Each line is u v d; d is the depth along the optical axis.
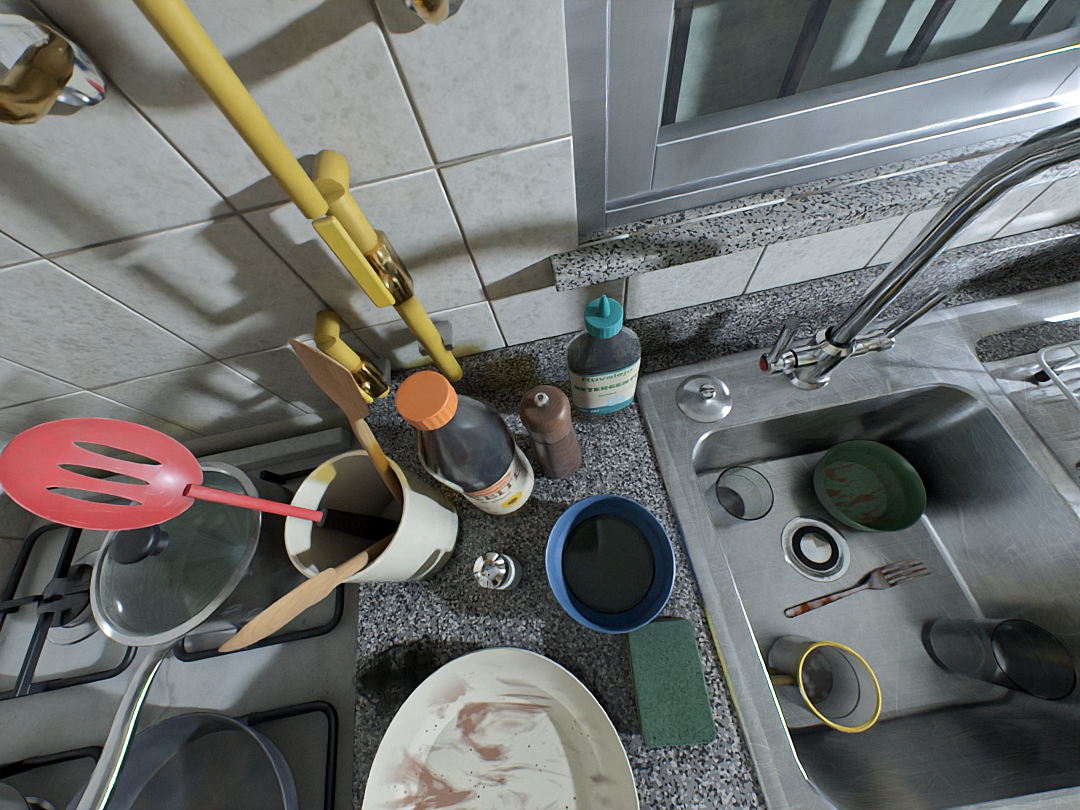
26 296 0.330
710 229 0.380
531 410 0.359
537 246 0.378
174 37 0.159
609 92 0.289
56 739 0.479
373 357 0.485
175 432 0.557
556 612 0.435
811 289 0.489
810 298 0.499
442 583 0.461
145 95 0.230
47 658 0.520
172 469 0.287
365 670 0.433
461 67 0.244
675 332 0.514
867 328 0.530
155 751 0.405
